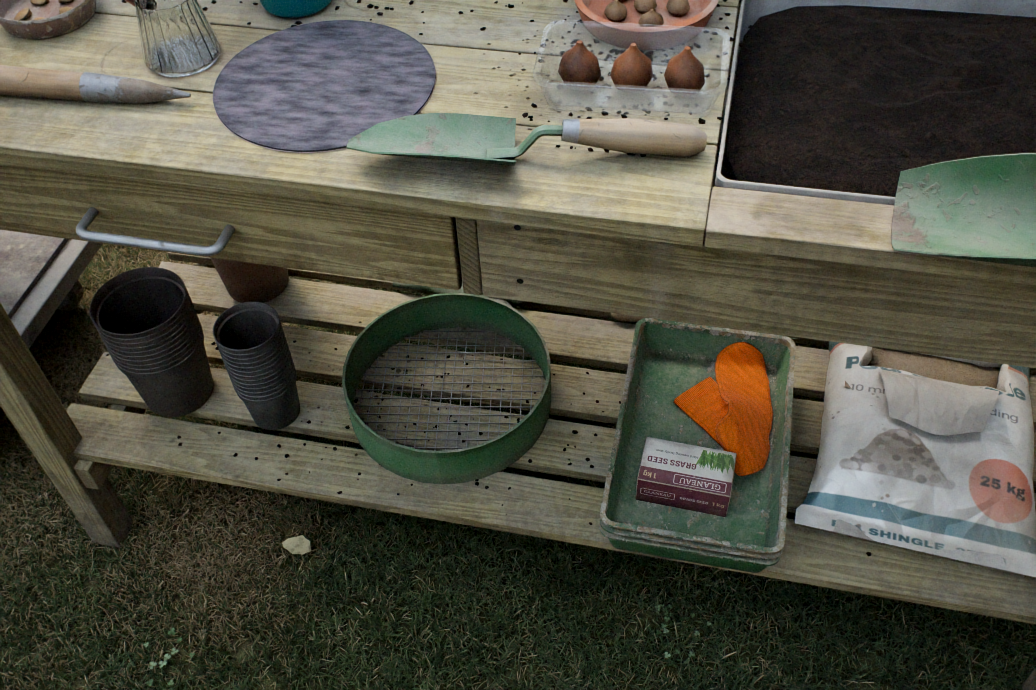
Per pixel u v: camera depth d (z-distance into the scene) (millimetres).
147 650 1532
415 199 905
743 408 1404
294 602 1582
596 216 876
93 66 1055
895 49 1028
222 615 1568
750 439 1383
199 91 1022
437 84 1012
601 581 1588
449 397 1546
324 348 1605
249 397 1430
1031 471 1337
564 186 902
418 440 1480
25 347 1353
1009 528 1307
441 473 1409
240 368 1382
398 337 1598
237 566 1621
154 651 1528
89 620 1573
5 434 1814
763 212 871
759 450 1384
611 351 1578
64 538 1672
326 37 1069
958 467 1327
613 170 914
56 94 1004
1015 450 1340
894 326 935
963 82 975
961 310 903
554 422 1492
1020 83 978
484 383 1541
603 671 1482
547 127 905
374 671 1494
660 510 1348
